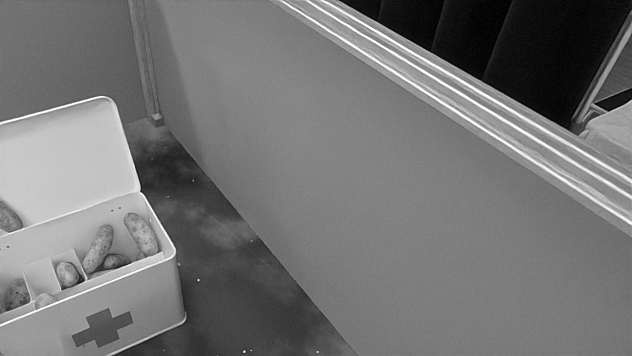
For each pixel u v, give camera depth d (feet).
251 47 2.792
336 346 3.119
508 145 1.493
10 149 2.866
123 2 4.018
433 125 1.848
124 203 3.174
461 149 1.776
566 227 1.535
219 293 3.400
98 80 4.325
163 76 4.266
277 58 2.602
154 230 3.221
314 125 2.537
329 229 2.799
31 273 3.168
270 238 3.573
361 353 3.022
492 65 2.209
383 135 2.110
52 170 3.003
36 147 2.923
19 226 2.913
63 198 3.084
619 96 9.227
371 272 2.589
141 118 4.799
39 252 3.098
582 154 1.370
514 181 1.635
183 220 3.879
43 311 2.547
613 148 5.645
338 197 2.594
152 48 4.240
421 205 2.067
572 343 1.674
